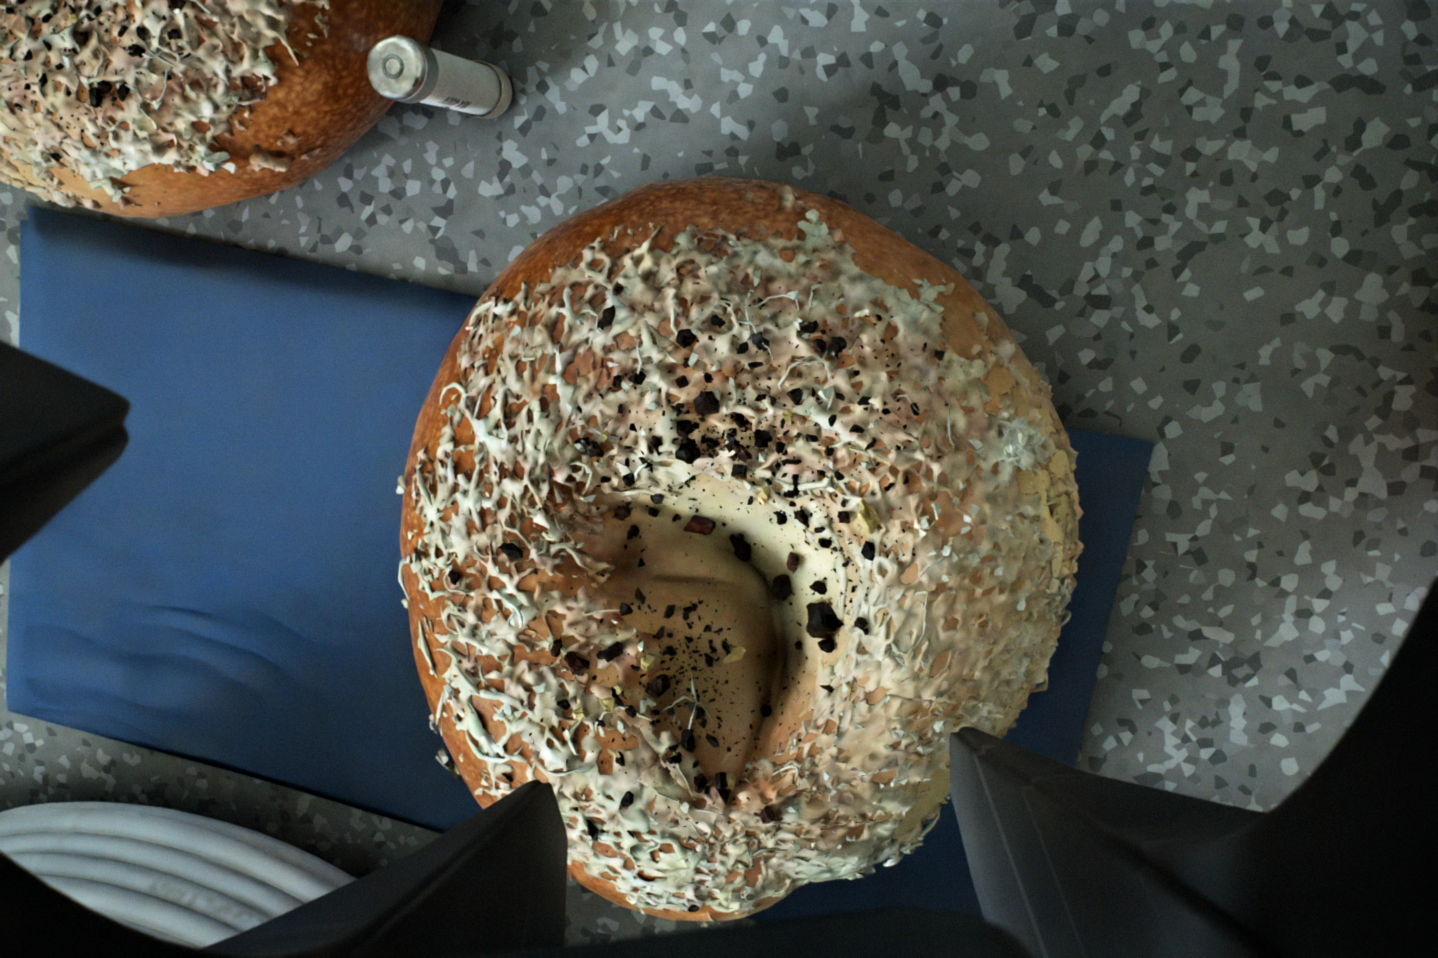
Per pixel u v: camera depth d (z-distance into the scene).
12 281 0.237
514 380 0.177
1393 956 0.054
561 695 0.183
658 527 0.184
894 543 0.171
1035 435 0.168
